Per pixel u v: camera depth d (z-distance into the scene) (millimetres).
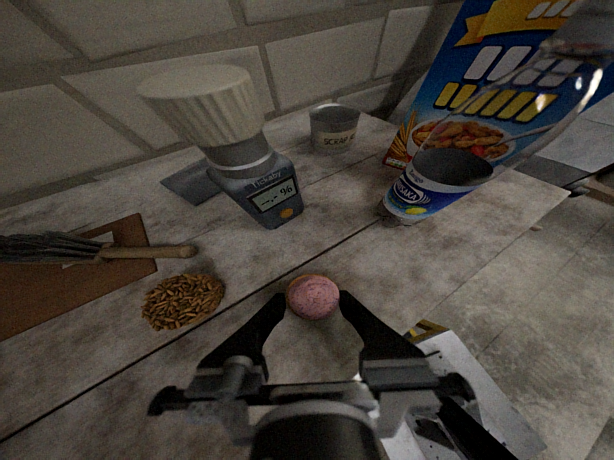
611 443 616
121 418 147
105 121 276
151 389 156
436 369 416
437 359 426
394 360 93
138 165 351
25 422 149
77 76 227
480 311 867
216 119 86
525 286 920
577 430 637
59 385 161
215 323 184
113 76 241
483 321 843
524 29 128
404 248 220
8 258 168
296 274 209
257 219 197
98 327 187
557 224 1116
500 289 918
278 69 341
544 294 894
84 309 199
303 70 367
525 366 744
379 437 70
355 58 405
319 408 63
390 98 585
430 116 208
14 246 179
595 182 1199
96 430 144
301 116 427
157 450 136
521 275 952
